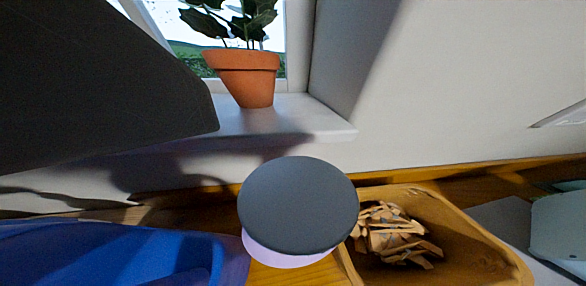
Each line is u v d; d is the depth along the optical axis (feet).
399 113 0.436
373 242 0.535
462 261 0.494
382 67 0.310
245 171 0.632
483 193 0.895
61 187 0.552
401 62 0.302
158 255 0.307
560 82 0.413
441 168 0.841
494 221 0.718
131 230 0.290
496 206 0.798
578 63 0.363
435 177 0.951
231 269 0.377
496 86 0.393
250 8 0.387
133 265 0.280
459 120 0.509
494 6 0.240
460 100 0.422
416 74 0.330
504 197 0.869
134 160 0.466
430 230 0.630
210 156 0.501
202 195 0.684
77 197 0.642
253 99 0.526
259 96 0.522
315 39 0.716
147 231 0.322
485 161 0.915
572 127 0.681
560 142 0.829
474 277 0.394
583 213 0.564
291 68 0.864
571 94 0.467
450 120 0.502
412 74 0.329
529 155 0.962
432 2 0.226
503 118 0.536
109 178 0.540
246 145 0.373
